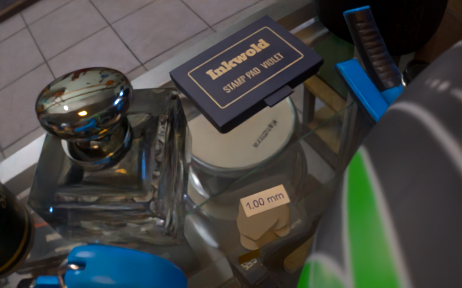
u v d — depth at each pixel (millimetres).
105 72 257
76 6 1920
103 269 160
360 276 92
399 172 99
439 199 81
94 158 260
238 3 1800
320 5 386
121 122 258
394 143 110
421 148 97
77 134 235
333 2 365
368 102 334
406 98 126
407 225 86
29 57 1769
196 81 367
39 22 1893
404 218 88
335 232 117
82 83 246
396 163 103
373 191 106
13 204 298
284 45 380
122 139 266
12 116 1597
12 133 1551
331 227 123
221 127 341
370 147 128
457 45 128
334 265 107
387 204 96
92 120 233
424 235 80
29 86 1673
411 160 97
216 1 1821
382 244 90
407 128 109
